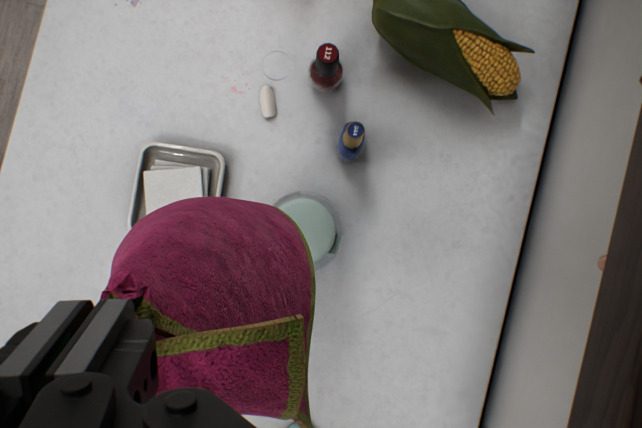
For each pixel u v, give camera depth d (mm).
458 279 541
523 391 477
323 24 551
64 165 547
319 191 545
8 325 541
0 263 543
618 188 406
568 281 446
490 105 514
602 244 408
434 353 538
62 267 543
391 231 543
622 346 164
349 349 538
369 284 541
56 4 553
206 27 552
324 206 441
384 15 504
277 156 546
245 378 162
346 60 550
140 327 136
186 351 156
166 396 99
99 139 548
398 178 545
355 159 525
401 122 547
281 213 321
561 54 549
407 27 498
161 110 549
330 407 536
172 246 192
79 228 544
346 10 552
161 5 553
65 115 549
